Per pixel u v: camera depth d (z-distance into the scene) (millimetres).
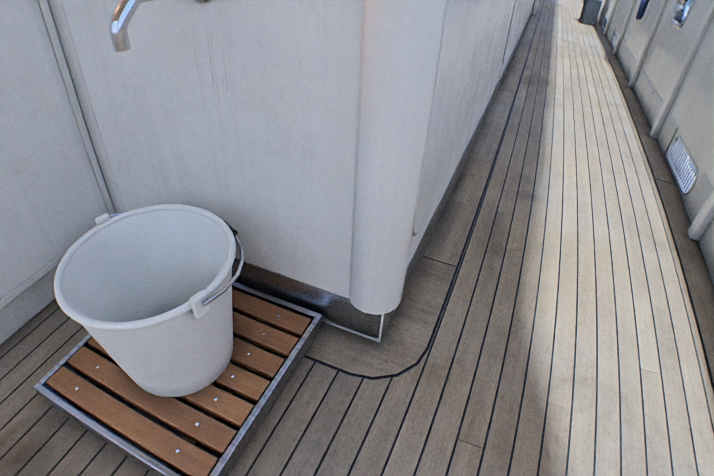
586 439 737
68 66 780
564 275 1089
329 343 892
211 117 713
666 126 1776
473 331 934
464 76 898
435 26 496
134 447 648
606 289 1054
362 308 823
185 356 646
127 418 686
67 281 616
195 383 717
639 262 1146
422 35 494
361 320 876
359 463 699
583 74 2653
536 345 908
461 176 1451
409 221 699
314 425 750
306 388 808
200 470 630
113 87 765
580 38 3685
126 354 602
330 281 844
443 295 1014
